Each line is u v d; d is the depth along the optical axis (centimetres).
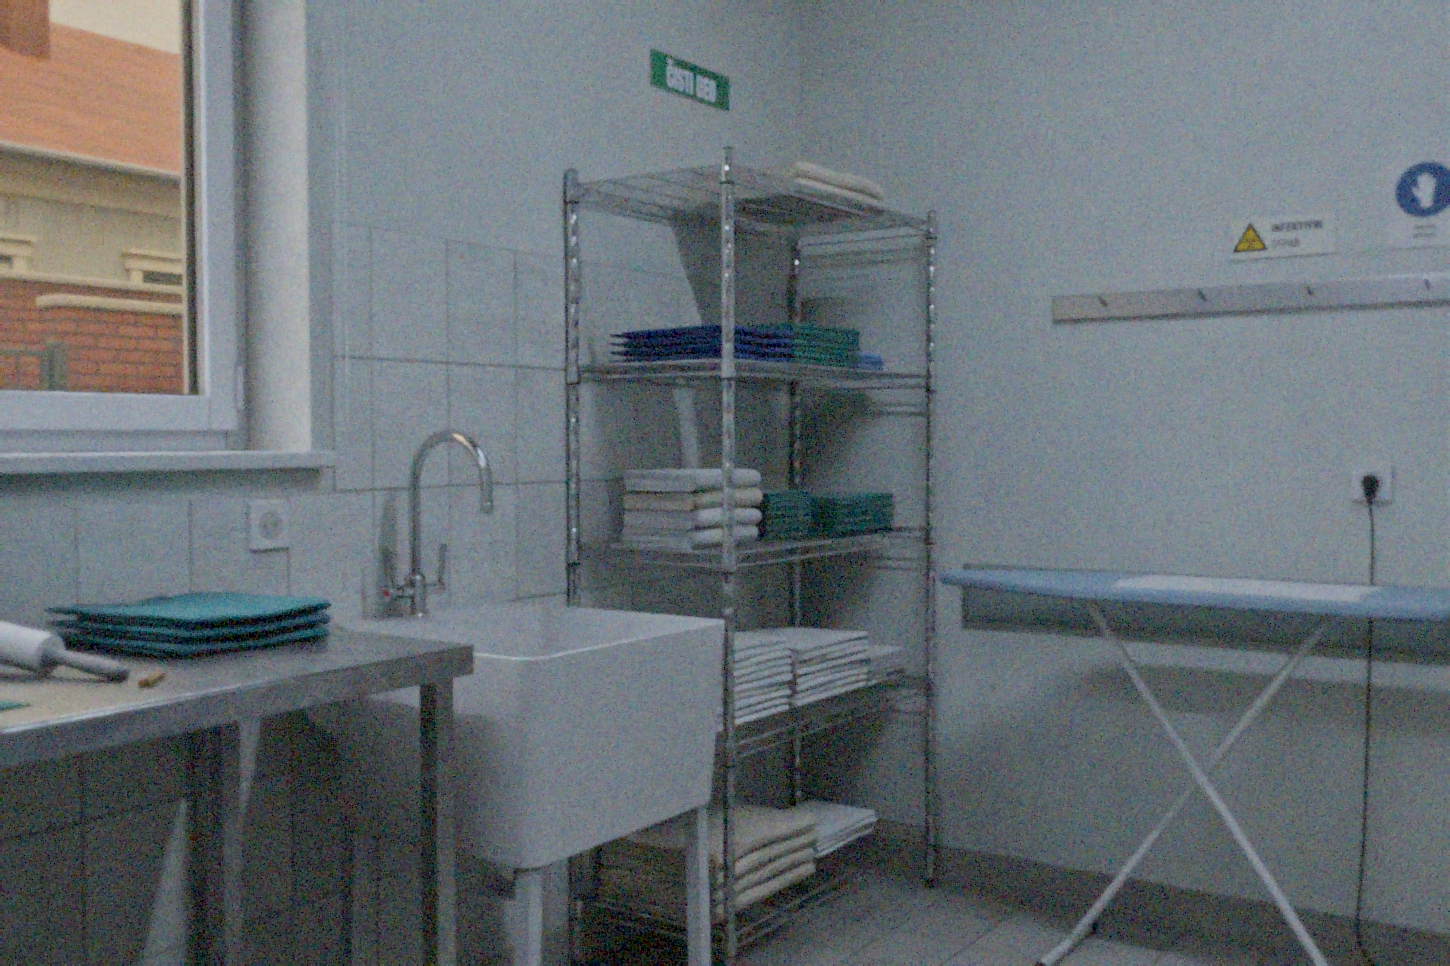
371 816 238.2
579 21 313.7
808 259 394.3
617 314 326.3
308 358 253.1
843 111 386.6
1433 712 308.4
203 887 235.9
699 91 352.2
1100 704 350.7
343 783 241.8
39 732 149.5
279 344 257.5
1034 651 360.1
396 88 269.0
